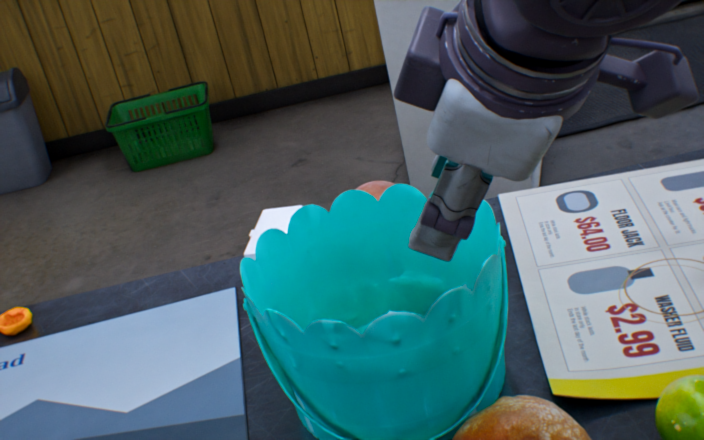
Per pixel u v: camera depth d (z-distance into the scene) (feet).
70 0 12.815
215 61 13.406
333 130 12.602
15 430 2.514
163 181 12.266
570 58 1.176
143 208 11.639
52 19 12.907
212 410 2.413
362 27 13.392
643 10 1.063
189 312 2.866
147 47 13.214
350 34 13.421
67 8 12.859
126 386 2.588
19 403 2.623
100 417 2.487
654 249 2.616
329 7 13.216
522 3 1.058
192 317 2.836
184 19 13.090
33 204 12.493
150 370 2.633
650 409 2.101
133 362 2.686
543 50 1.158
